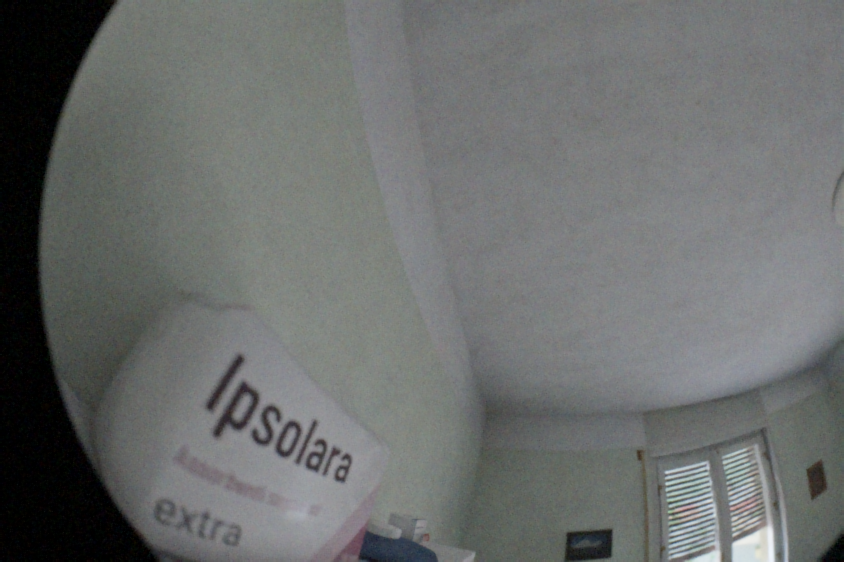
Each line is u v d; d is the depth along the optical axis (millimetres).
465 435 1235
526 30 525
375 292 534
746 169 598
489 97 648
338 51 341
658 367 1261
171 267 135
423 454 705
